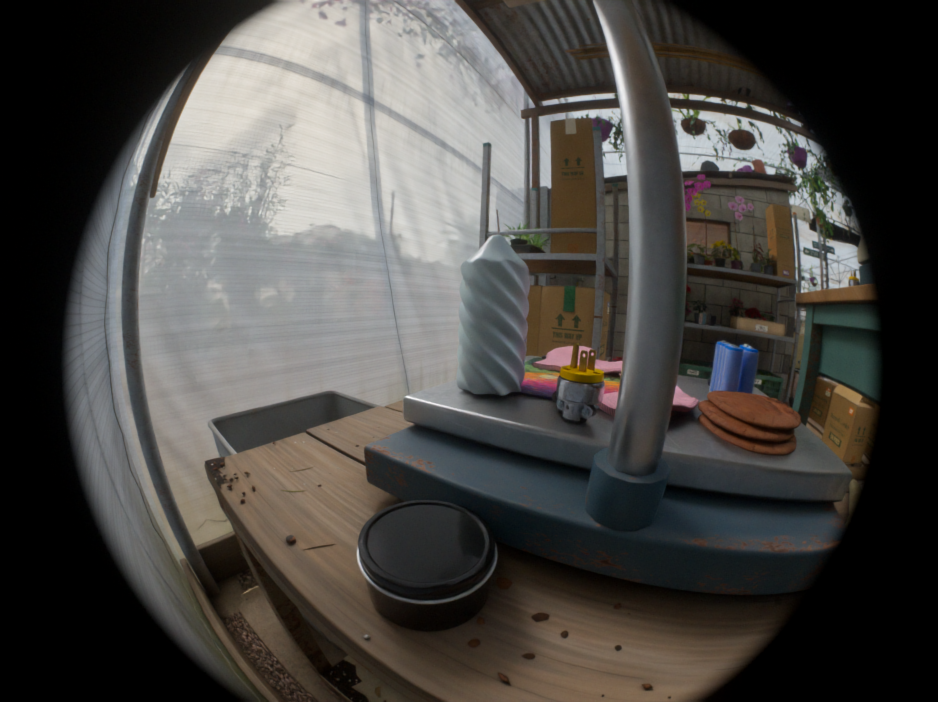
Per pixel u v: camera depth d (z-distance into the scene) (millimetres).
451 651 115
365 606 139
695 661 79
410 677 96
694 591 120
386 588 123
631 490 140
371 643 114
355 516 224
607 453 174
